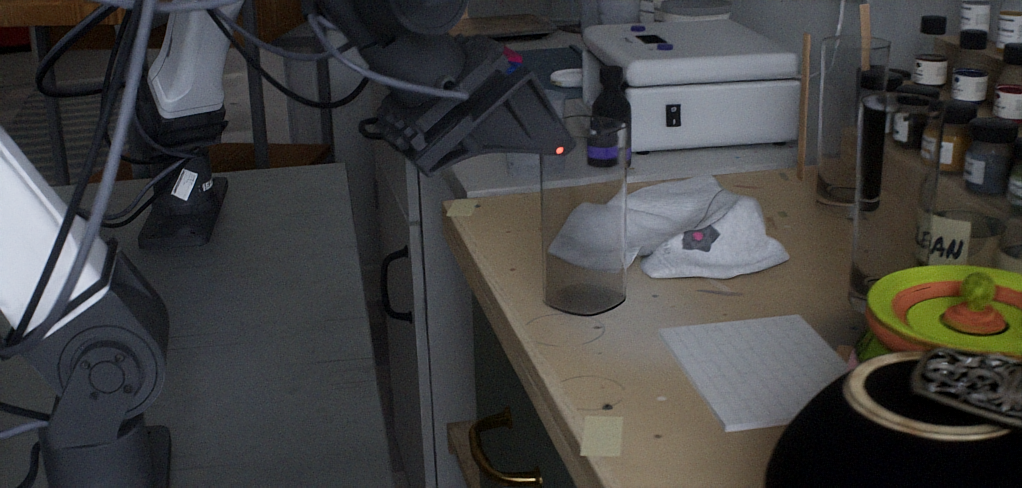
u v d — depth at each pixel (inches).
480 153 32.57
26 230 24.43
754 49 52.47
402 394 85.99
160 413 33.25
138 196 46.91
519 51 74.11
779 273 38.97
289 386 34.64
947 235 35.97
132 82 19.18
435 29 28.80
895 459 20.52
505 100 32.07
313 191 52.06
